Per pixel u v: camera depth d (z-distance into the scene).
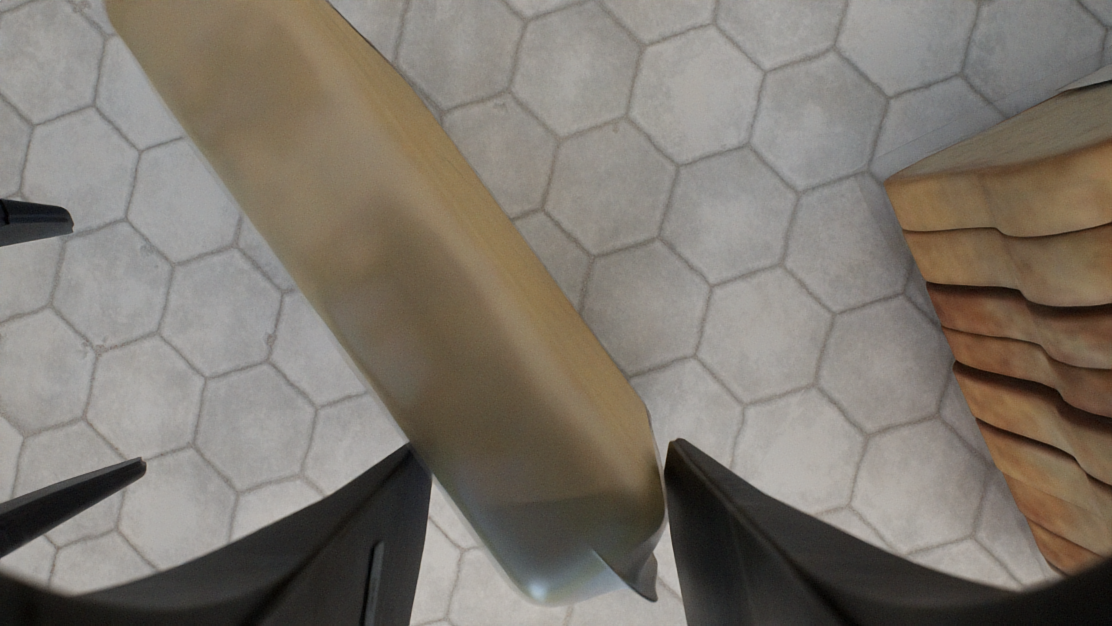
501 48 0.232
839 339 0.227
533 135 0.232
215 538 0.243
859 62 0.224
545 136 0.231
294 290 0.238
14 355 0.246
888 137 0.224
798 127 0.226
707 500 0.111
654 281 0.230
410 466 0.125
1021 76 0.221
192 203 0.240
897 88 0.224
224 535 0.243
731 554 0.099
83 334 0.244
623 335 0.232
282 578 0.074
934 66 0.223
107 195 0.242
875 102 0.224
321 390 0.239
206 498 0.243
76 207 0.243
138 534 0.245
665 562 0.233
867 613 0.063
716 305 0.229
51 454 0.246
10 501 0.140
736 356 0.229
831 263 0.226
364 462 0.239
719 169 0.228
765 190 0.227
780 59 0.226
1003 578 0.226
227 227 0.239
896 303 0.225
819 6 0.224
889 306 0.226
